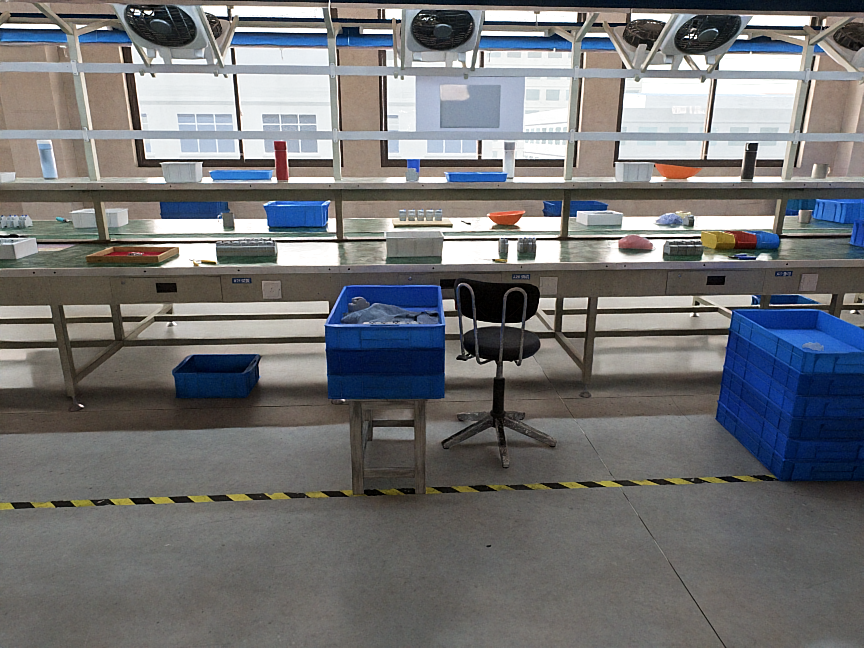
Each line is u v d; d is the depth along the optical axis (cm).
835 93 677.6
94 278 279.3
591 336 316.1
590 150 677.1
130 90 633.0
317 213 400.6
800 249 329.4
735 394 280.9
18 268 275.1
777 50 404.4
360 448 230.1
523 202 689.0
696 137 347.6
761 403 259.7
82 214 394.5
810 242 351.6
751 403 267.5
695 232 387.1
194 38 294.6
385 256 306.3
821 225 420.0
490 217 416.0
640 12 269.7
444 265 287.1
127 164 647.2
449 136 337.8
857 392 234.8
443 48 307.9
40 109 603.8
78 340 359.8
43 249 321.4
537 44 392.8
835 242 351.9
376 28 372.3
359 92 642.3
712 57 320.9
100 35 373.6
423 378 214.9
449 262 292.2
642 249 327.8
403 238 302.0
